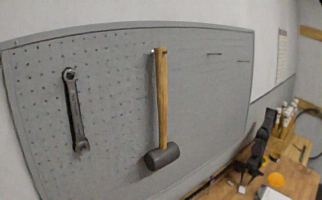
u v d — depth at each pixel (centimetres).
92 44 40.5
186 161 71.4
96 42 40.8
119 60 45.0
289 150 121.4
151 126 56.3
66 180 46.9
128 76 47.5
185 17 53.2
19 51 32.9
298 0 129.6
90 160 49.0
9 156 38.9
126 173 56.8
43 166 42.6
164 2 48.0
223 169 88.2
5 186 39.9
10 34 32.1
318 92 140.9
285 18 110.1
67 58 38.6
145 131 55.6
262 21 82.9
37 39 33.8
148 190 64.8
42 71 36.7
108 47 42.6
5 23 30.8
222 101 73.4
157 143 59.7
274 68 109.2
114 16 42.5
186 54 55.4
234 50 69.2
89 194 52.1
